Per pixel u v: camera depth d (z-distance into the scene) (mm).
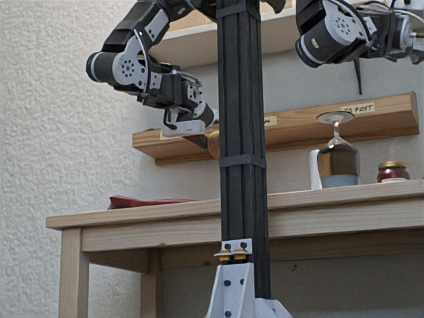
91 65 1325
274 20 1875
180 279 2027
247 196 1202
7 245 2277
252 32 1302
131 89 1367
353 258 1859
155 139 1984
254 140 1242
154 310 1944
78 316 1587
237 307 1159
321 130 1884
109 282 2109
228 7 1308
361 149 1922
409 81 1918
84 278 1628
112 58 1297
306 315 1869
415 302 1776
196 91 1497
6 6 2528
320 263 1889
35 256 2228
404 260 1810
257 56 1317
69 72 2353
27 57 2435
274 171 2000
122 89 1404
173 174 2117
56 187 2261
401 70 1934
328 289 1864
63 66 2368
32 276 2214
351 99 1967
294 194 1440
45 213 2253
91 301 2116
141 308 1960
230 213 1222
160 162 2127
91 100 2292
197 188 2076
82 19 2386
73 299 1594
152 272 1974
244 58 1267
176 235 1548
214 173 2067
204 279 2000
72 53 2367
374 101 1776
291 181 1974
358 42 1191
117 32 1339
